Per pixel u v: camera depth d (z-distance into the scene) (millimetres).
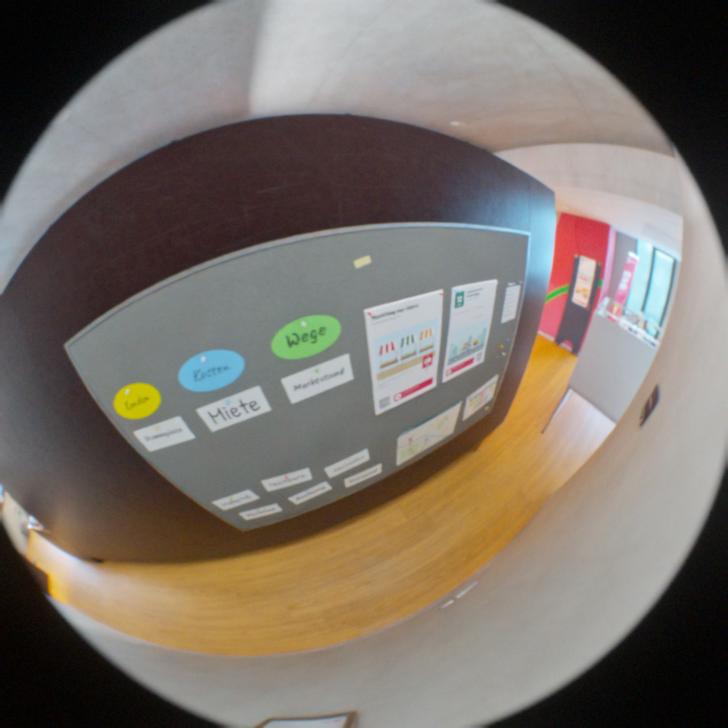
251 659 405
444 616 538
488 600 438
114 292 292
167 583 836
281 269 456
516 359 1266
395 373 769
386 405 831
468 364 958
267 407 614
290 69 372
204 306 416
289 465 779
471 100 602
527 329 1157
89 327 270
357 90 649
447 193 521
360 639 665
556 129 503
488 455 1870
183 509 679
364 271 542
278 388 601
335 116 307
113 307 304
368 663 299
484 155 479
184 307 394
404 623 712
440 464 1513
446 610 608
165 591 751
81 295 235
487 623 268
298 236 433
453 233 589
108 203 185
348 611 918
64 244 144
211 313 431
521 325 1088
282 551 1357
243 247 405
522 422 2080
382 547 1355
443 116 916
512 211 653
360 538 1442
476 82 395
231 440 613
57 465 260
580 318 2539
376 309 611
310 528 1207
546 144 802
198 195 301
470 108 707
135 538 626
